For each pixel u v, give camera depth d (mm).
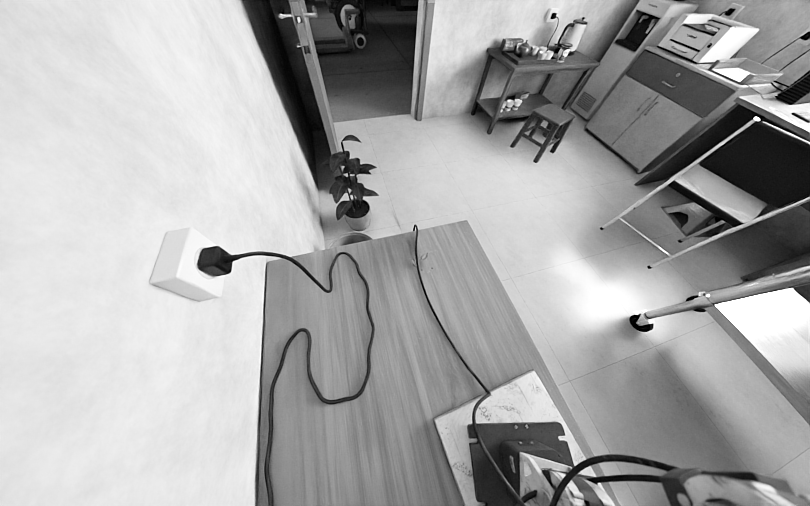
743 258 1527
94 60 247
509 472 336
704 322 1269
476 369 458
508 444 360
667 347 1188
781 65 1451
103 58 258
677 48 1600
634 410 1030
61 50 216
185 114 388
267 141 794
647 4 1777
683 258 1509
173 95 367
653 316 1131
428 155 2025
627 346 1186
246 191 556
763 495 120
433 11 1613
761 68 1441
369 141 2113
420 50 1840
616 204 1770
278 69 1229
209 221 393
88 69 239
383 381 441
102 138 241
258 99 792
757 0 1475
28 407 151
